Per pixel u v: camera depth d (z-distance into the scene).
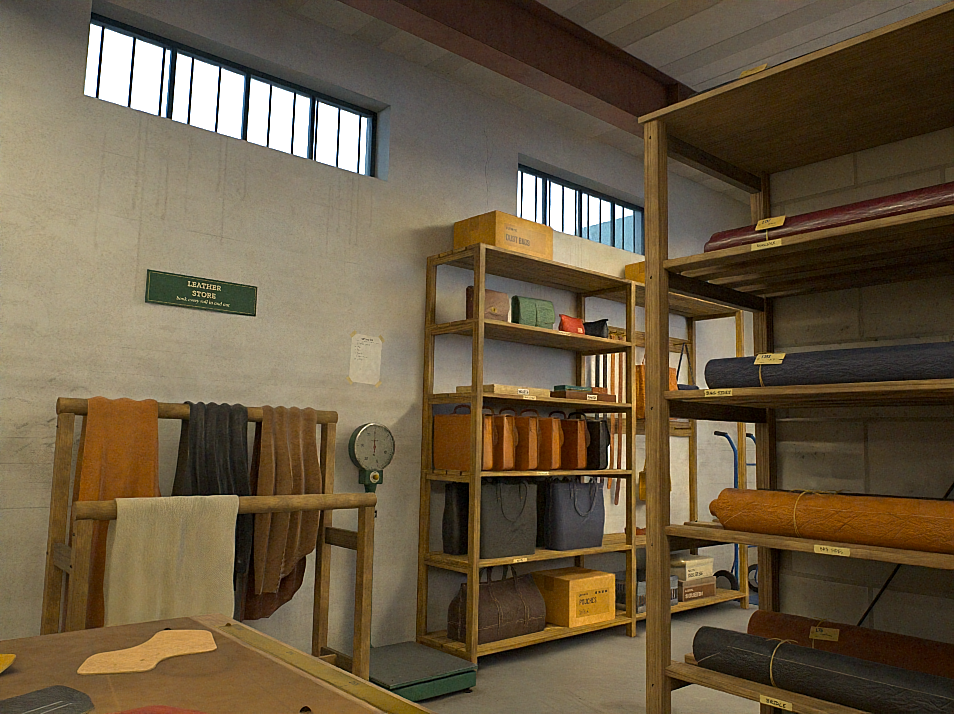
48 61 2.793
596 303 4.773
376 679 2.950
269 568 2.999
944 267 1.888
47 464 2.697
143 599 2.389
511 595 3.728
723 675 1.795
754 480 5.880
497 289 4.217
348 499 2.915
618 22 3.520
